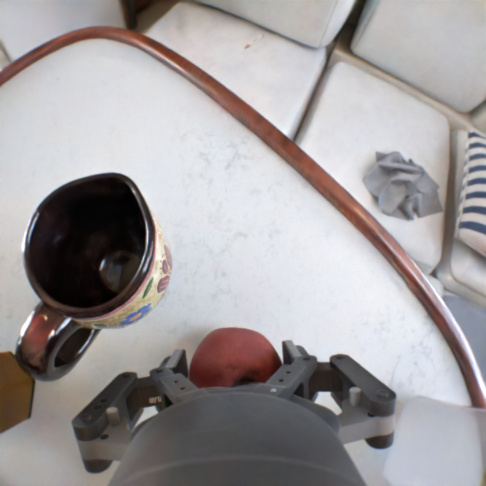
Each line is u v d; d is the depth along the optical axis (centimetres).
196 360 17.9
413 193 62.0
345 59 79.5
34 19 65.7
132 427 12.2
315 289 25.4
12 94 27.8
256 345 17.9
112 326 16.1
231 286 24.6
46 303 13.5
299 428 6.0
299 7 62.3
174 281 24.1
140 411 13.6
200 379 16.9
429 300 25.4
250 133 29.7
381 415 9.5
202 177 27.4
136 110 28.9
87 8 83.5
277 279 25.3
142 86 30.1
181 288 24.0
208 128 29.2
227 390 12.4
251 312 24.1
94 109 28.4
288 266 25.8
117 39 31.8
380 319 25.3
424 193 61.6
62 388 19.8
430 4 52.8
